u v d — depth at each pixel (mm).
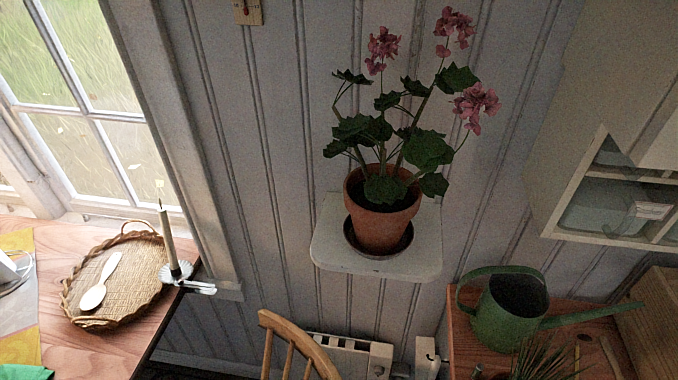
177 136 735
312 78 622
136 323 908
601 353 772
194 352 1504
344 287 1017
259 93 661
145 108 702
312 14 554
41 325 903
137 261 1042
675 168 345
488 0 505
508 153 658
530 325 698
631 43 376
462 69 501
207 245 966
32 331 890
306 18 559
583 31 480
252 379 1534
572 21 506
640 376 724
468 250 843
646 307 728
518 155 658
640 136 352
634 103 361
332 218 725
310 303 1102
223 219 904
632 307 692
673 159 339
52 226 1144
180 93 666
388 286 980
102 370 825
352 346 1112
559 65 547
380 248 644
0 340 874
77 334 887
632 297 771
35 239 1105
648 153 339
